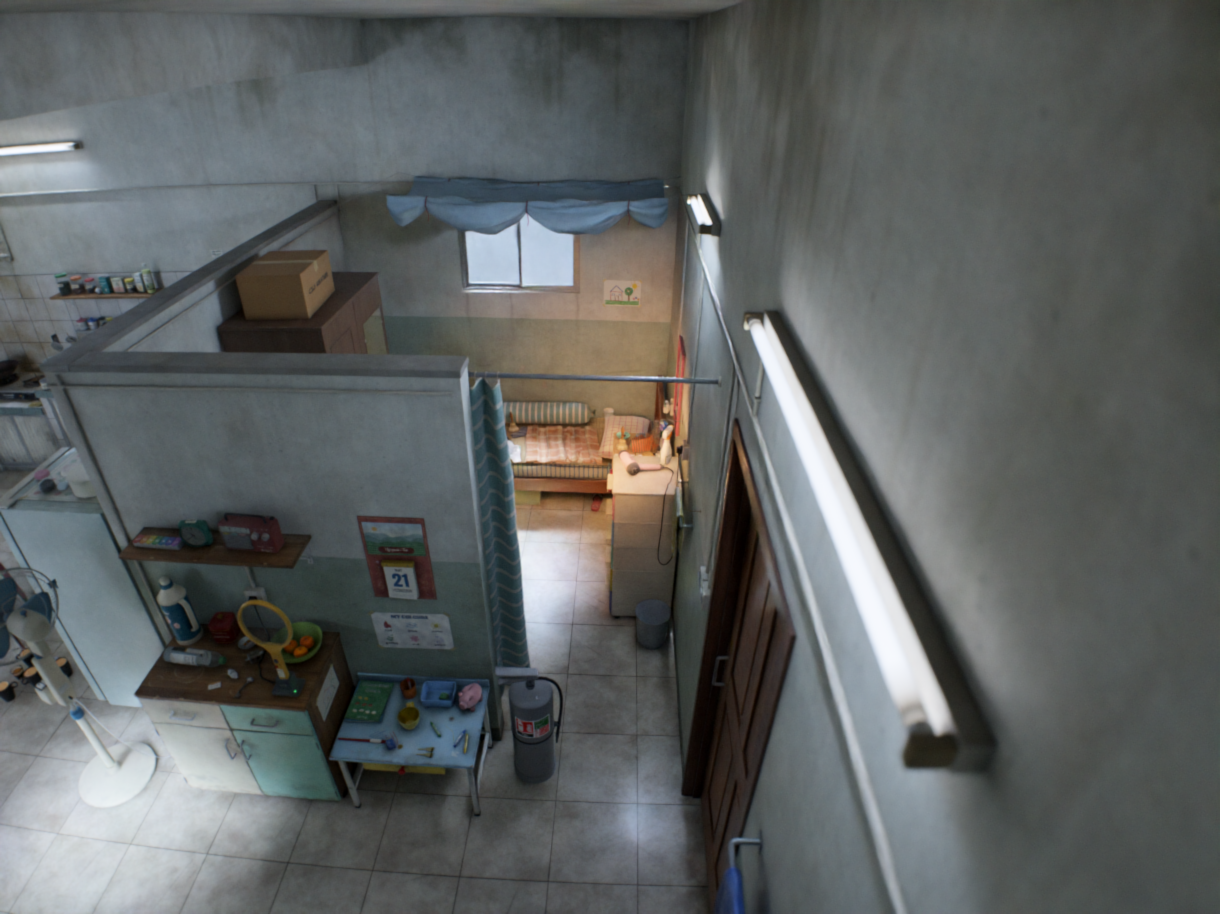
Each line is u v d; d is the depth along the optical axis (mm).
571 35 4237
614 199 4493
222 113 4517
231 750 2977
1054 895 530
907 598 818
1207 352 409
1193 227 418
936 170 813
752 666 2279
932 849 759
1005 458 657
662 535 3933
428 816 3187
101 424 2567
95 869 2852
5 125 4533
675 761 3473
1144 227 465
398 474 2653
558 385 5608
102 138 4599
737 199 2297
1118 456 495
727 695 2683
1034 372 610
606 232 4926
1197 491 416
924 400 847
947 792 736
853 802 1027
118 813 3093
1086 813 503
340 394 2469
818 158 1331
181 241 5016
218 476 2686
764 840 1593
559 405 5510
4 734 3408
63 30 1881
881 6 980
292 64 3379
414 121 4542
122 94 2179
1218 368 399
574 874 2971
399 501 2724
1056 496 573
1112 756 480
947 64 775
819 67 1319
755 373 1936
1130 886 444
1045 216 591
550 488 5152
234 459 2638
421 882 2918
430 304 5259
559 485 5135
